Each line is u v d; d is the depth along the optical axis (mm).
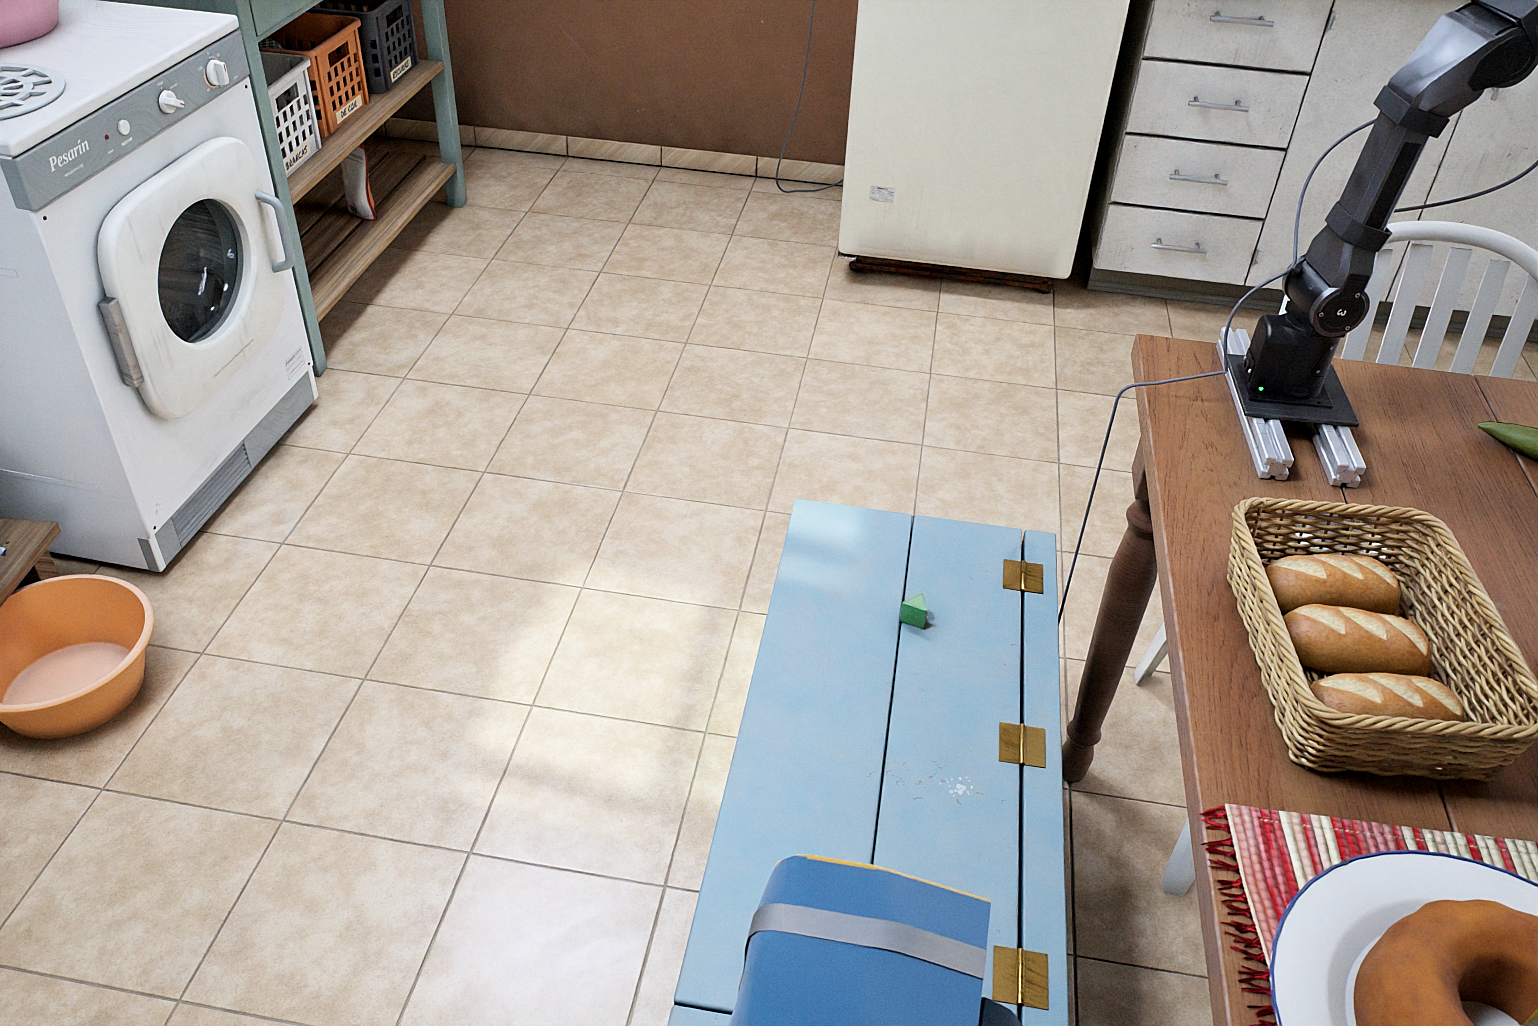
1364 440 1406
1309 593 1132
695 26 3489
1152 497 1336
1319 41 2719
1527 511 1314
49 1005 1608
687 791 1926
